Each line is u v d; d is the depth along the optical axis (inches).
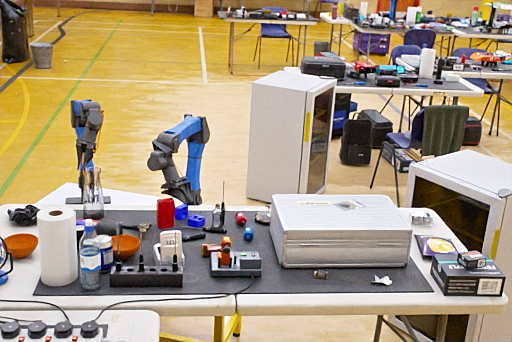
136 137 231.38
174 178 96.99
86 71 325.95
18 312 75.14
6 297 77.93
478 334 113.69
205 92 298.96
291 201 94.84
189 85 310.14
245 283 83.78
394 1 334.25
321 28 517.24
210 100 285.85
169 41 421.67
